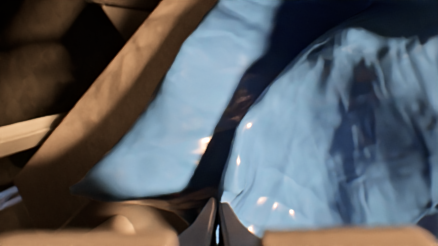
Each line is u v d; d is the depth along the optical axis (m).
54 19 1.502
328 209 0.148
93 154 0.269
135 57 0.249
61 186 0.287
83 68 1.416
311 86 0.139
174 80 0.176
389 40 0.122
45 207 0.297
